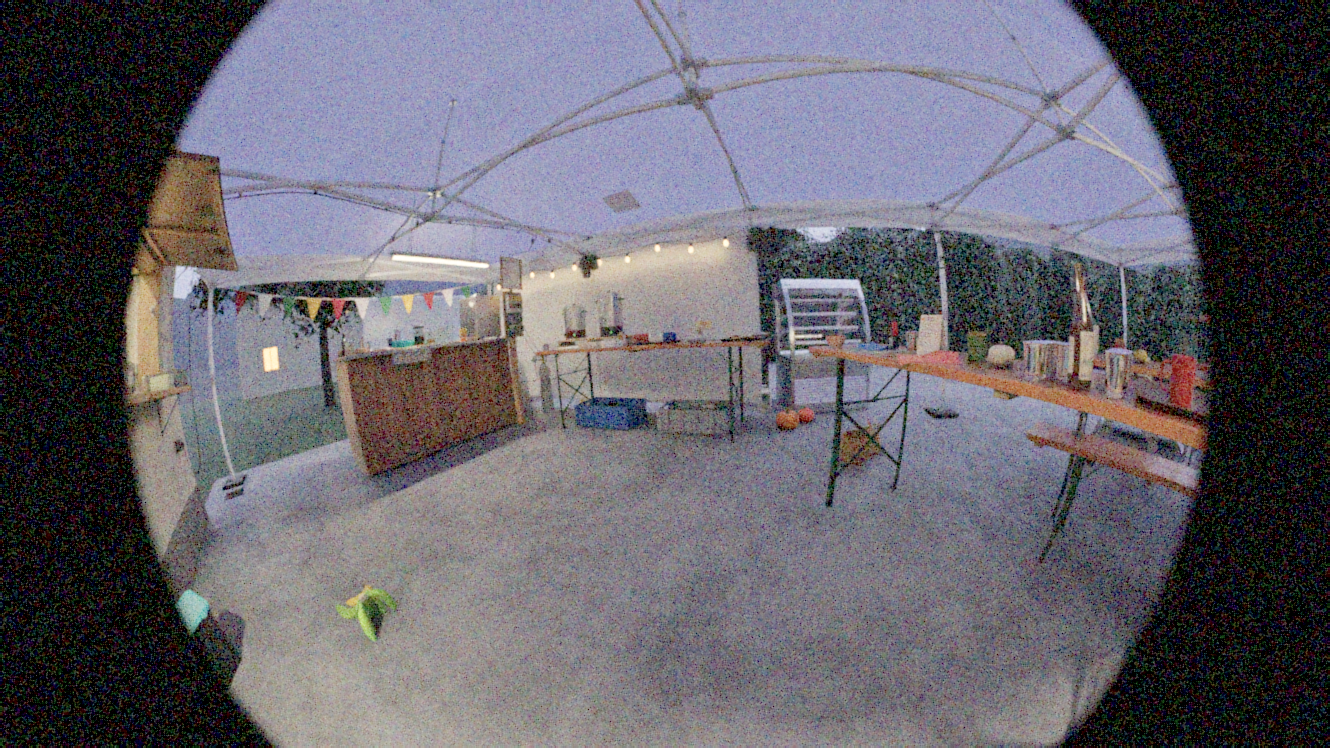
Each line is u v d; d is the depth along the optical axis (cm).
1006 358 52.5
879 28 76.1
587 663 62.4
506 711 40.6
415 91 104.7
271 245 111.2
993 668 23.6
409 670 41.6
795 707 42.7
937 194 195.1
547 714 42.9
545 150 211.2
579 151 214.4
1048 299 394.3
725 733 38.9
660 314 333.0
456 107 157.6
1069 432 52.3
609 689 53.8
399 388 195.1
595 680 56.6
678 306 324.7
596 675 58.4
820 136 175.7
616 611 84.8
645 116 180.2
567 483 183.3
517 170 232.2
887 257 563.2
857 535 108.3
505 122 178.7
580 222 321.3
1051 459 96.6
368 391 168.1
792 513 135.4
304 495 111.3
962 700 21.4
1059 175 82.5
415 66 78.0
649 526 136.9
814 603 78.5
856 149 179.0
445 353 239.5
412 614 64.5
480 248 358.1
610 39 120.3
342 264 207.7
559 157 220.3
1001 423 175.9
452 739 25.6
